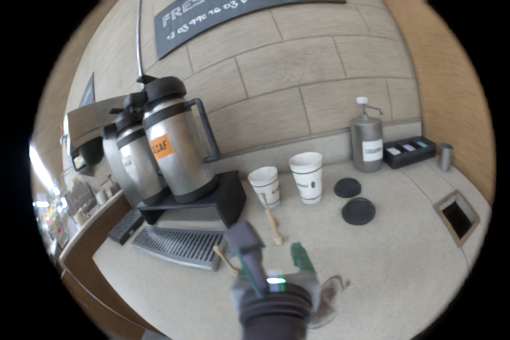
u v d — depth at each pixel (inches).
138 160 16.31
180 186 15.27
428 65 9.51
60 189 174.67
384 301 4.66
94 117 14.02
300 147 24.69
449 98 7.80
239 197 20.52
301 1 13.56
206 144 27.89
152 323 5.08
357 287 6.95
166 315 6.56
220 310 7.82
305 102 22.31
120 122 13.74
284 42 18.51
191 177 15.43
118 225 20.95
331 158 24.56
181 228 19.42
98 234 17.55
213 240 14.87
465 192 5.39
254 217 18.42
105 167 39.34
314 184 16.22
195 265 11.88
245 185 26.83
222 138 26.92
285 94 22.28
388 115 20.06
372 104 20.08
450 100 7.72
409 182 13.57
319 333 4.66
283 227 15.58
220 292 9.58
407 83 16.25
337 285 7.86
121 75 23.10
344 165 23.18
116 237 17.08
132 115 14.87
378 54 15.76
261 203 20.75
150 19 15.99
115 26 14.18
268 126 24.87
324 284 8.35
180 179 15.01
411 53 12.27
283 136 25.18
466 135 5.79
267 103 23.31
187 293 9.42
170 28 17.36
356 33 15.05
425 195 10.40
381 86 18.29
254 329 2.42
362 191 16.29
